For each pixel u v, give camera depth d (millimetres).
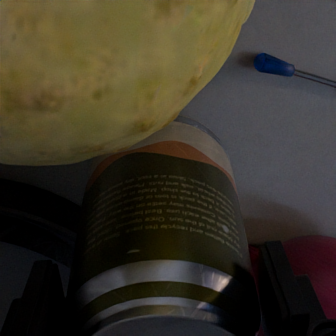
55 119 105
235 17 120
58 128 109
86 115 107
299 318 132
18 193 246
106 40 97
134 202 172
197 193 179
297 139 244
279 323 139
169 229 160
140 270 148
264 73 224
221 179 197
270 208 268
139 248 154
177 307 142
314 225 276
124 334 149
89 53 98
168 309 141
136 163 191
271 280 148
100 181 195
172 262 149
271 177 256
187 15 104
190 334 149
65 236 252
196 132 214
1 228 239
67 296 163
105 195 184
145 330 148
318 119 238
